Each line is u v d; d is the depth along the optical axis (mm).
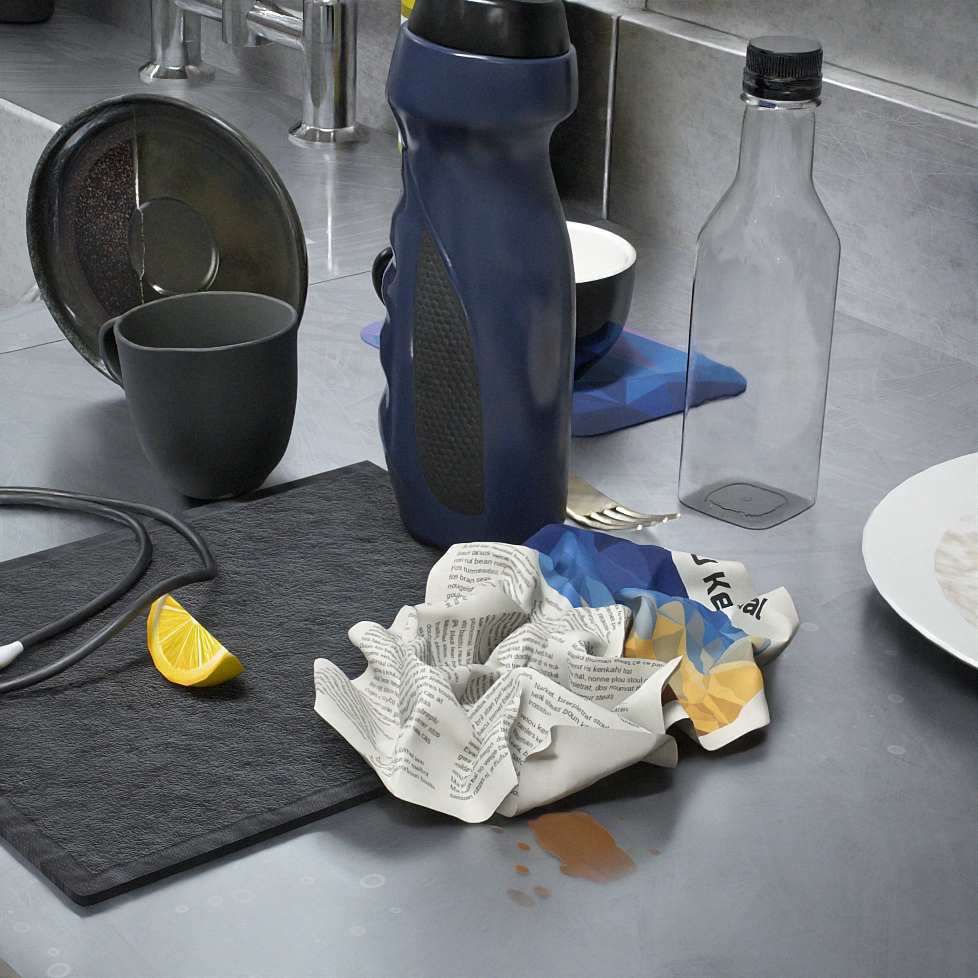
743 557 1007
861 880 788
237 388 996
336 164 1497
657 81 1353
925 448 1119
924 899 779
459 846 799
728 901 775
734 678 880
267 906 764
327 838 801
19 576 959
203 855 783
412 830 807
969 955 752
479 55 899
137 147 1100
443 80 904
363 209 1417
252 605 943
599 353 1160
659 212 1377
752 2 1314
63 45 1745
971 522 1021
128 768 829
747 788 839
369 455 1090
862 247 1261
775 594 913
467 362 944
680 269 1338
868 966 745
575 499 1043
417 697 827
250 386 999
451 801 816
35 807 804
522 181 929
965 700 901
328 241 1362
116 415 1122
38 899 763
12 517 1018
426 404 957
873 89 1234
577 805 825
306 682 888
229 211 1091
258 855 790
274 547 991
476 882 780
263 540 996
